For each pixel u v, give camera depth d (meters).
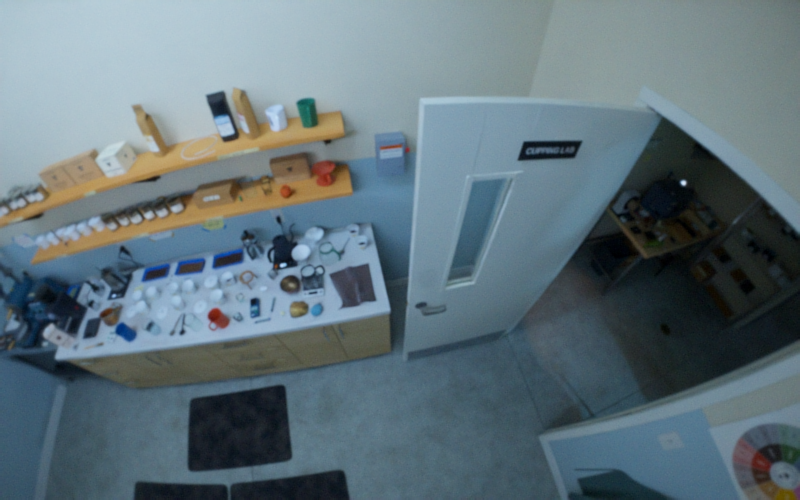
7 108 0.684
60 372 1.704
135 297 1.490
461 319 1.732
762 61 0.376
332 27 0.988
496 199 2.052
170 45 0.846
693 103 0.607
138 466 1.550
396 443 1.838
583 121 0.730
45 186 1.034
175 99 1.018
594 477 1.229
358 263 1.730
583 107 0.691
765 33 0.342
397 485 1.657
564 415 1.909
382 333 1.834
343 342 1.818
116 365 1.474
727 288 2.301
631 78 0.798
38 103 0.750
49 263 1.409
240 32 0.905
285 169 1.371
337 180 1.446
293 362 1.937
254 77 1.063
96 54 0.743
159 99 0.990
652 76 0.715
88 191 0.967
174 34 0.821
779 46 0.323
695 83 0.580
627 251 2.531
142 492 1.430
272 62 1.037
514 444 1.805
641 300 2.534
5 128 0.733
